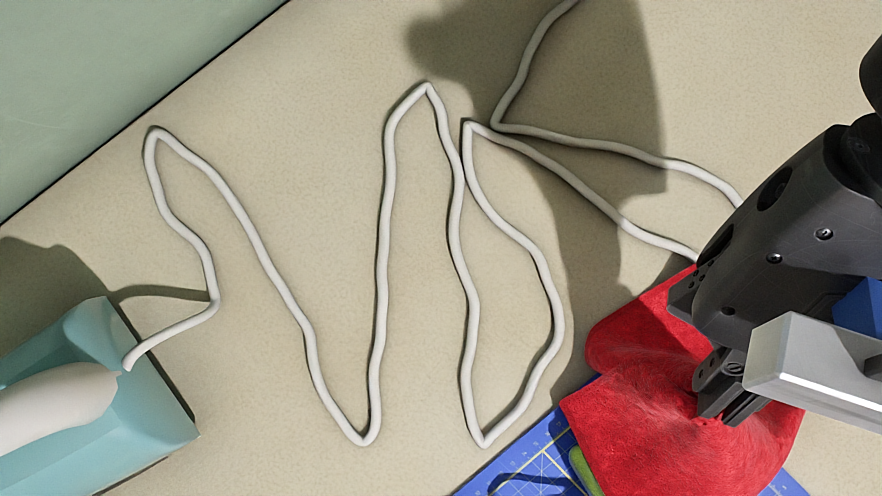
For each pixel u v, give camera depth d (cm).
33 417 35.6
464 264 48.4
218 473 47.6
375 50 50.4
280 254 49.0
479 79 50.2
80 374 38.8
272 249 49.0
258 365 48.3
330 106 50.0
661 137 49.7
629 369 43.0
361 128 49.9
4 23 34.5
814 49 50.3
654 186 49.4
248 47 50.5
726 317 30.1
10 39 35.6
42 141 44.9
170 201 49.4
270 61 50.4
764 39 50.4
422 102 50.0
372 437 47.2
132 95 47.6
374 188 49.4
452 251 48.4
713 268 30.5
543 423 47.6
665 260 48.9
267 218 49.3
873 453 47.6
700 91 50.1
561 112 49.9
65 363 40.8
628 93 50.1
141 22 41.8
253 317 48.6
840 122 49.8
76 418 37.9
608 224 49.2
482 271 48.9
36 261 49.0
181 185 49.5
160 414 43.1
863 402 22.7
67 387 37.3
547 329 48.5
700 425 38.3
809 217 25.8
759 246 27.6
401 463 47.6
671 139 49.7
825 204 25.3
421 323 48.5
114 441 40.7
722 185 48.7
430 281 48.8
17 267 49.0
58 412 36.6
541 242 49.0
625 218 48.6
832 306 28.1
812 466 47.5
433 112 50.0
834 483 47.4
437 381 48.1
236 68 50.3
